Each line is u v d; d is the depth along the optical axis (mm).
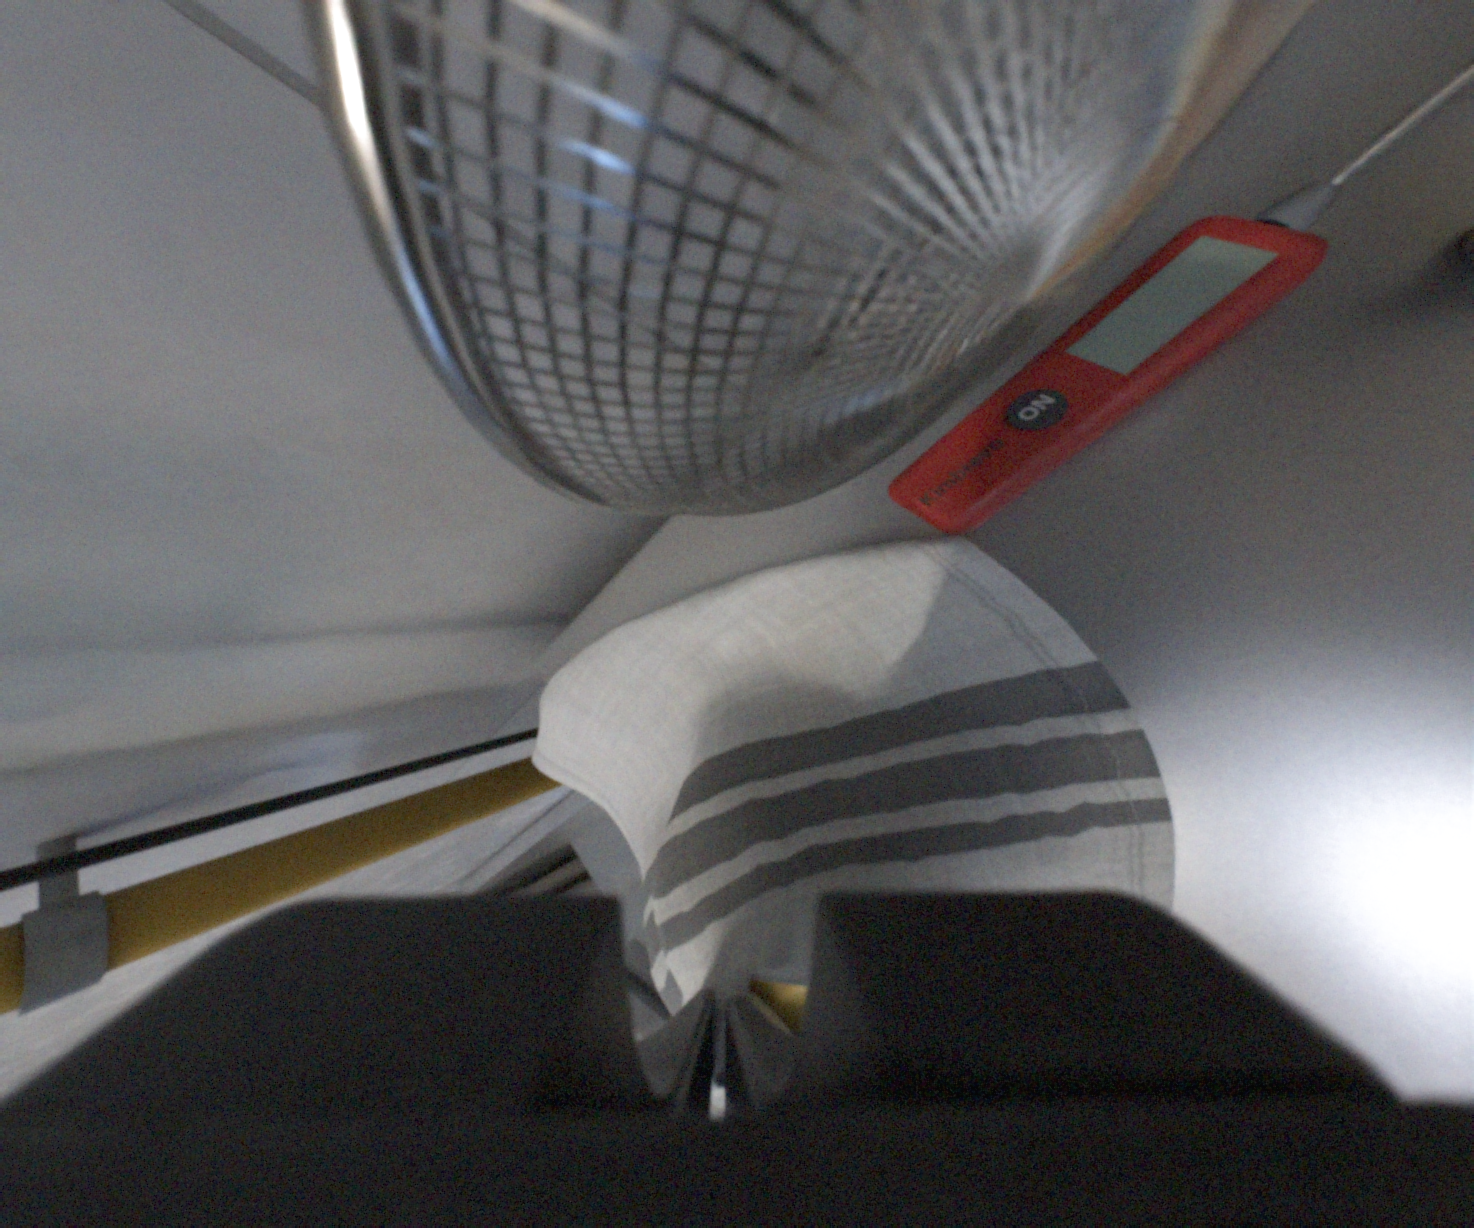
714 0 92
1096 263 51
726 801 125
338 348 106
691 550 197
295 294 94
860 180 141
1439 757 96
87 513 105
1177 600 117
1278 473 109
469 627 220
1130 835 112
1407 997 96
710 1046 80
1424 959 95
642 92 98
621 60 92
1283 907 106
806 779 125
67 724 147
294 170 82
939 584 137
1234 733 111
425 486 146
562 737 217
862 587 149
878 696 145
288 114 76
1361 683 101
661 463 198
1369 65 105
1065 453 120
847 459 59
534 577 216
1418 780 97
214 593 137
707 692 179
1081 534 128
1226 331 105
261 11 68
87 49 64
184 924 181
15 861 184
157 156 73
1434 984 95
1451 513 96
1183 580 117
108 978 331
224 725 185
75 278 78
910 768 119
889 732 133
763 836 113
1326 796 103
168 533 118
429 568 176
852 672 154
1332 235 107
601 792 220
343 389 113
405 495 145
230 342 95
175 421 101
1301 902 104
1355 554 103
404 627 195
